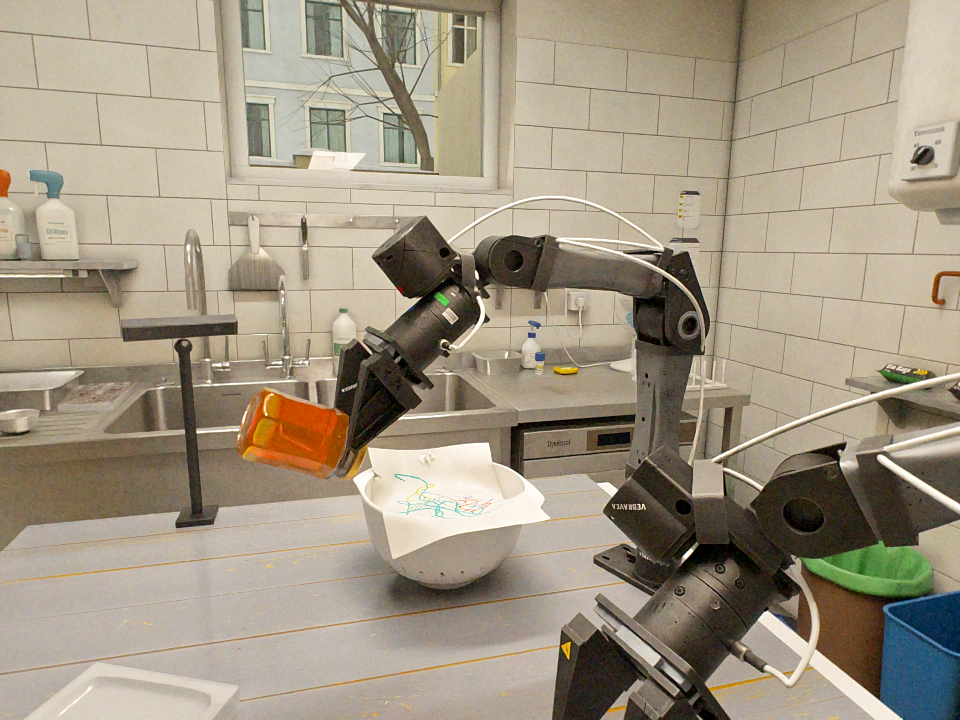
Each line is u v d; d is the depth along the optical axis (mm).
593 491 1197
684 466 472
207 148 1945
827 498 381
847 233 1981
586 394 1914
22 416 1513
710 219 2527
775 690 660
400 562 793
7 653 704
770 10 2261
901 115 1373
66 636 736
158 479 1479
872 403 1920
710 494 434
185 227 1967
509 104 2260
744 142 2416
